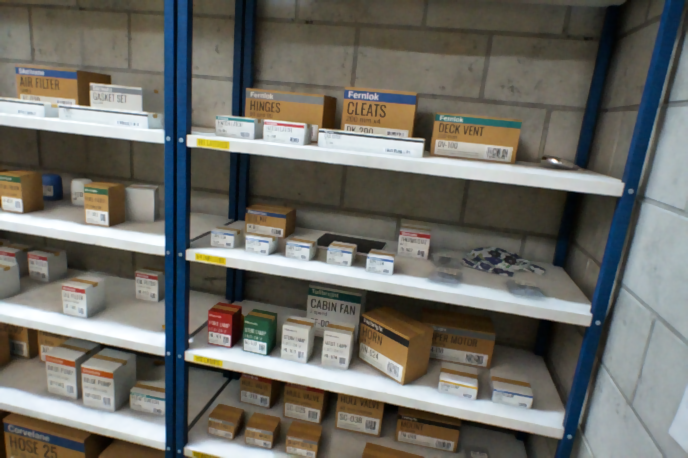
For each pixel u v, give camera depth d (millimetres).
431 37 1552
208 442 1577
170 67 1253
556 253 1564
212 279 1940
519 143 1568
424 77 1585
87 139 1917
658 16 1155
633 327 1047
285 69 1680
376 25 1584
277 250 1451
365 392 1353
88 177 1957
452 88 1574
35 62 1892
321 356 1505
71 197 1770
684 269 877
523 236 1637
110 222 1531
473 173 1151
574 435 1244
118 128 1331
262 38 1672
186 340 1456
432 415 1644
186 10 1209
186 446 1549
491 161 1371
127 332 1539
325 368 1436
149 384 1732
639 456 943
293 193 1779
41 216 1578
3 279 1687
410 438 1656
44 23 1841
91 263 2052
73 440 1694
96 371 1655
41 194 1650
